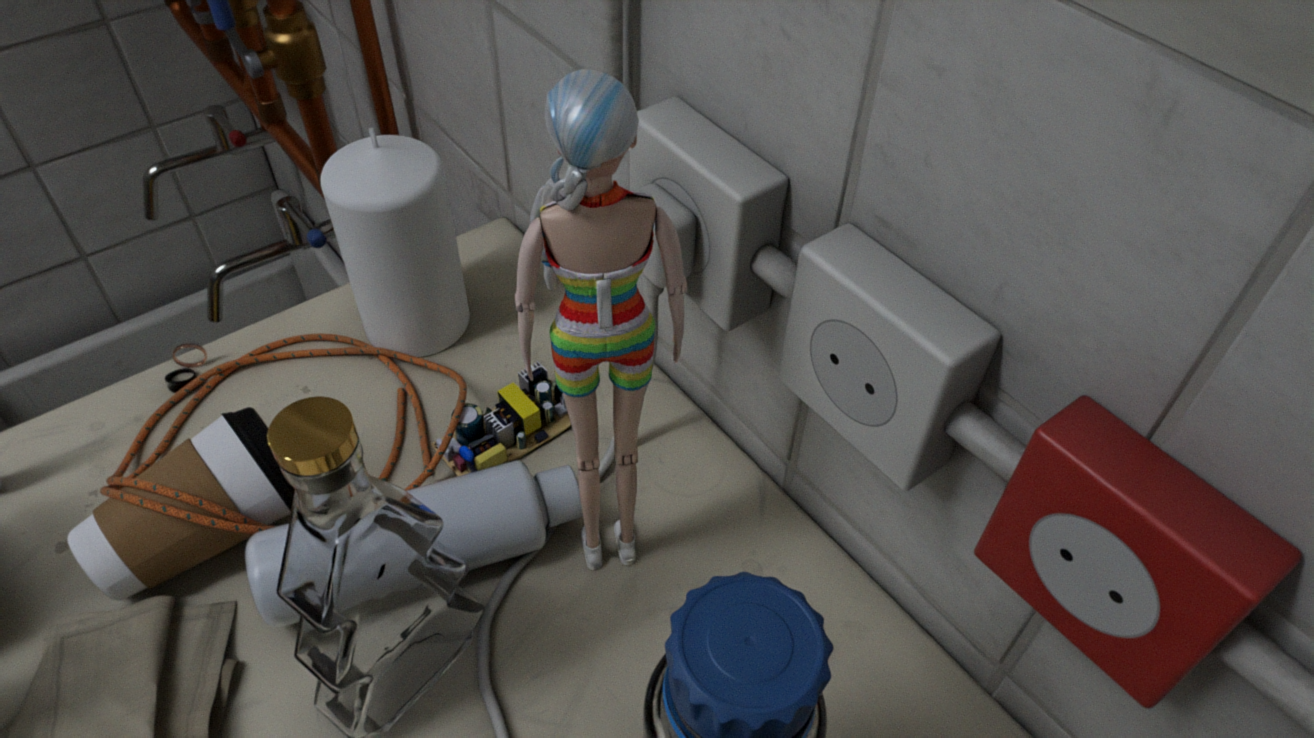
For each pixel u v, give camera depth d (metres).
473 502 0.486
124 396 0.593
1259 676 0.311
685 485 0.555
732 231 0.427
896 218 0.381
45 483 0.548
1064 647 0.416
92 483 0.549
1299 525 0.297
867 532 0.507
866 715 0.466
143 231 1.360
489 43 0.615
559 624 0.495
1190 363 0.302
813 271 0.391
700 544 0.529
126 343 1.387
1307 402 0.276
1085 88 0.289
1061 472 0.327
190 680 0.462
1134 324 0.312
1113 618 0.339
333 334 0.626
